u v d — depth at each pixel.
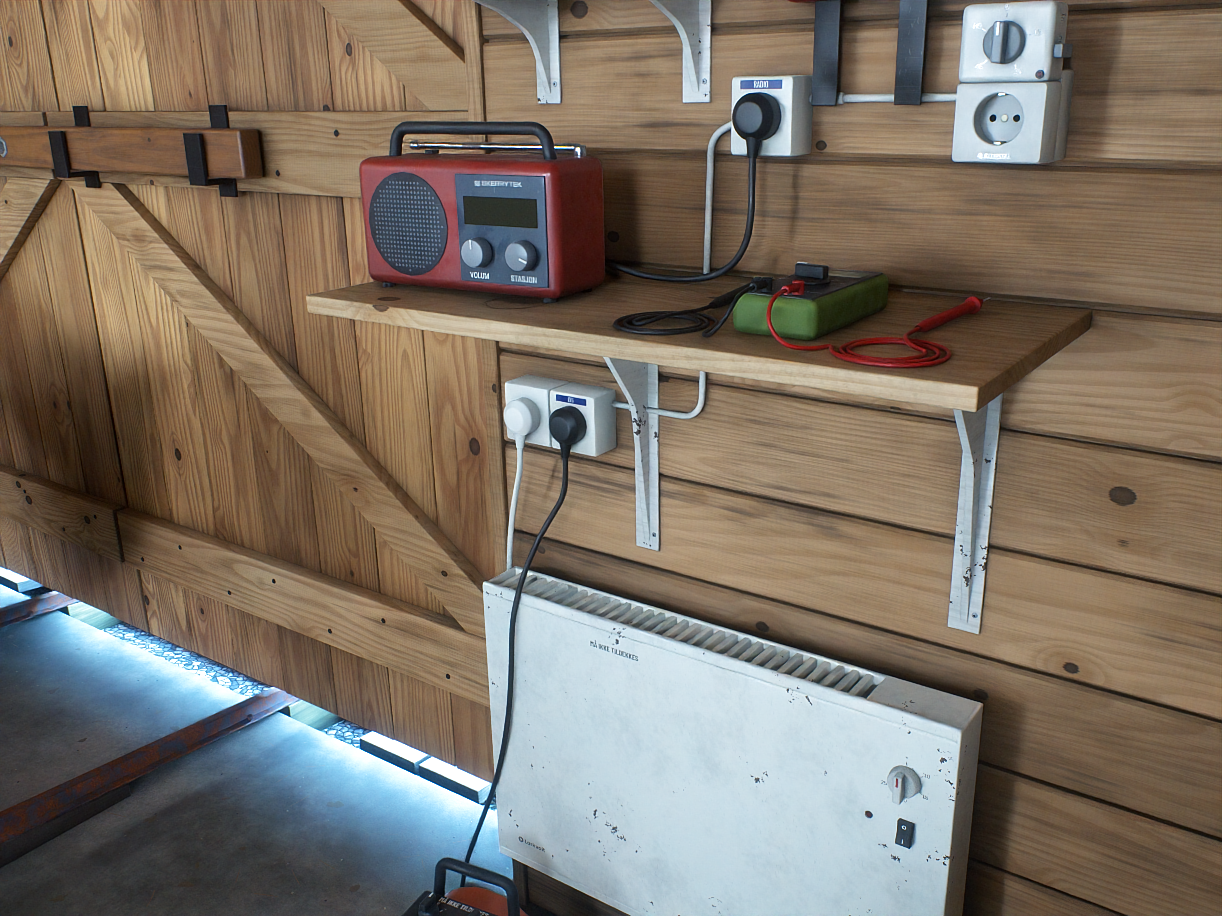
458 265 1.071
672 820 1.299
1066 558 1.038
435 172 1.053
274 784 1.953
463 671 1.774
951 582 1.110
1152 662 1.019
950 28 0.968
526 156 1.065
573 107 1.219
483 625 1.722
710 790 1.251
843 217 1.074
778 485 1.200
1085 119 0.926
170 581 2.231
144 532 2.237
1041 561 1.056
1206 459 0.954
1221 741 1.002
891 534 1.138
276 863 1.755
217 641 2.247
